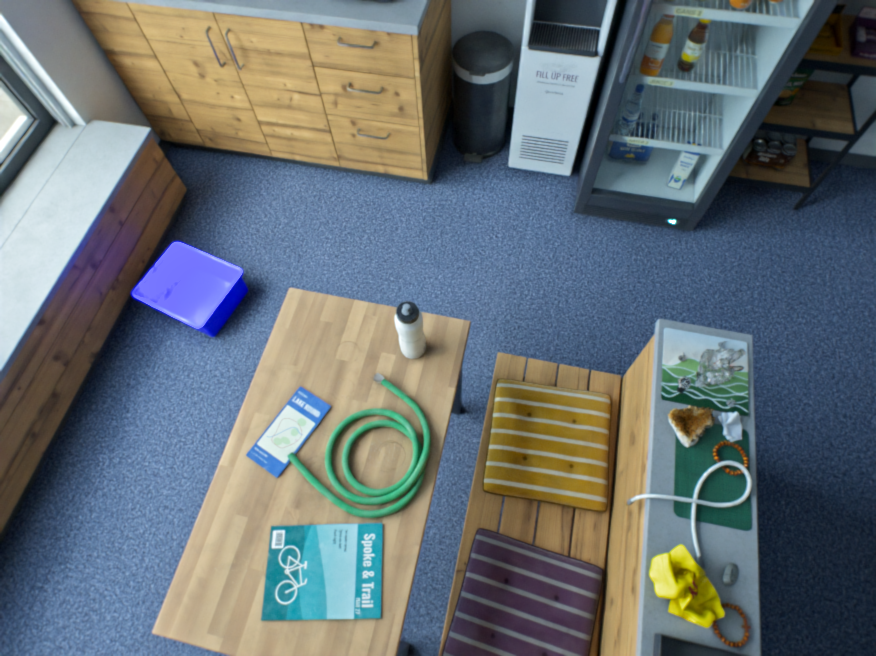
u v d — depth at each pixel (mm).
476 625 1460
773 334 2351
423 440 1446
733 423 1325
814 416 2185
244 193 2808
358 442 1450
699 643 1097
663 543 1220
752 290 2451
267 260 2617
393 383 1521
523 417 1716
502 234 2636
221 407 2291
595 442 1670
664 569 1146
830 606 1884
